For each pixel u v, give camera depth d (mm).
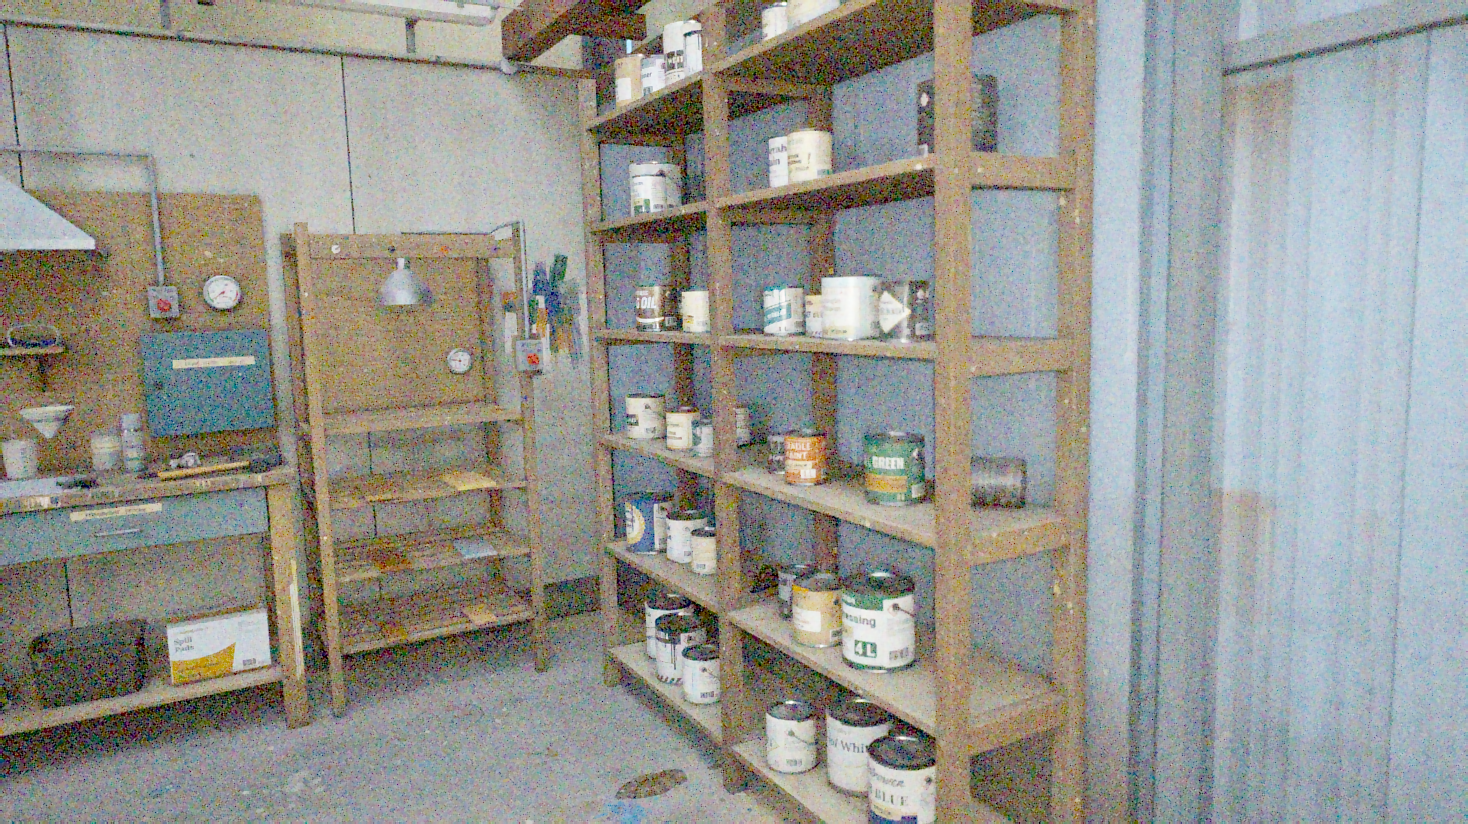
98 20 3527
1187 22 1903
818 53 2364
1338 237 1830
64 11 3474
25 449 3196
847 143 2721
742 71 2533
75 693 3091
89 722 3406
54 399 3343
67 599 3435
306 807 2789
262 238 3620
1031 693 2127
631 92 3220
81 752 3175
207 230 3528
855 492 2375
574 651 3969
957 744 1941
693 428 2969
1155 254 2159
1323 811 1955
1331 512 1892
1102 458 2046
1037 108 2121
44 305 3305
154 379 3365
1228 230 1999
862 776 2469
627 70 3216
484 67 3994
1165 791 2094
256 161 3609
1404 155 1729
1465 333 1670
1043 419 2179
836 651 2407
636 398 3329
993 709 2057
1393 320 1767
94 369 3393
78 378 3372
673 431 3073
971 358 1873
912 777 2228
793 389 3067
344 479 3807
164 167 3465
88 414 3396
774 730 2608
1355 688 1880
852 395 2797
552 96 4148
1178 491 2006
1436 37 1646
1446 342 1689
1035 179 1916
